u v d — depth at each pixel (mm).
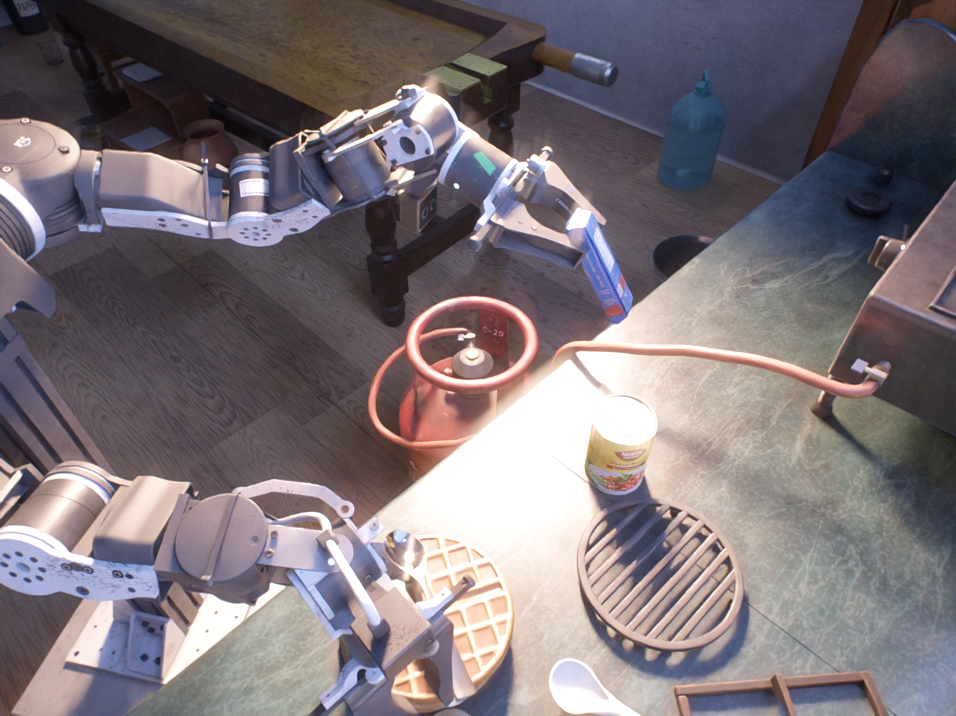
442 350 2146
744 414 911
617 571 759
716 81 2753
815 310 1052
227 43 2009
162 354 2160
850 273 1113
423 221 708
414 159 640
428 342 2173
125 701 991
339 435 1918
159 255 2526
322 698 538
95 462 793
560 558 771
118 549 470
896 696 662
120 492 530
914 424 894
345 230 2612
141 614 1002
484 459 869
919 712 652
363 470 1833
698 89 2525
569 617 724
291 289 2372
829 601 730
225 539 477
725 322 1037
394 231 1962
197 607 1078
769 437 884
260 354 2151
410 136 624
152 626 1024
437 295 2333
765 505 814
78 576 479
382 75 1863
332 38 2002
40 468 721
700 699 664
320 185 683
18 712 984
